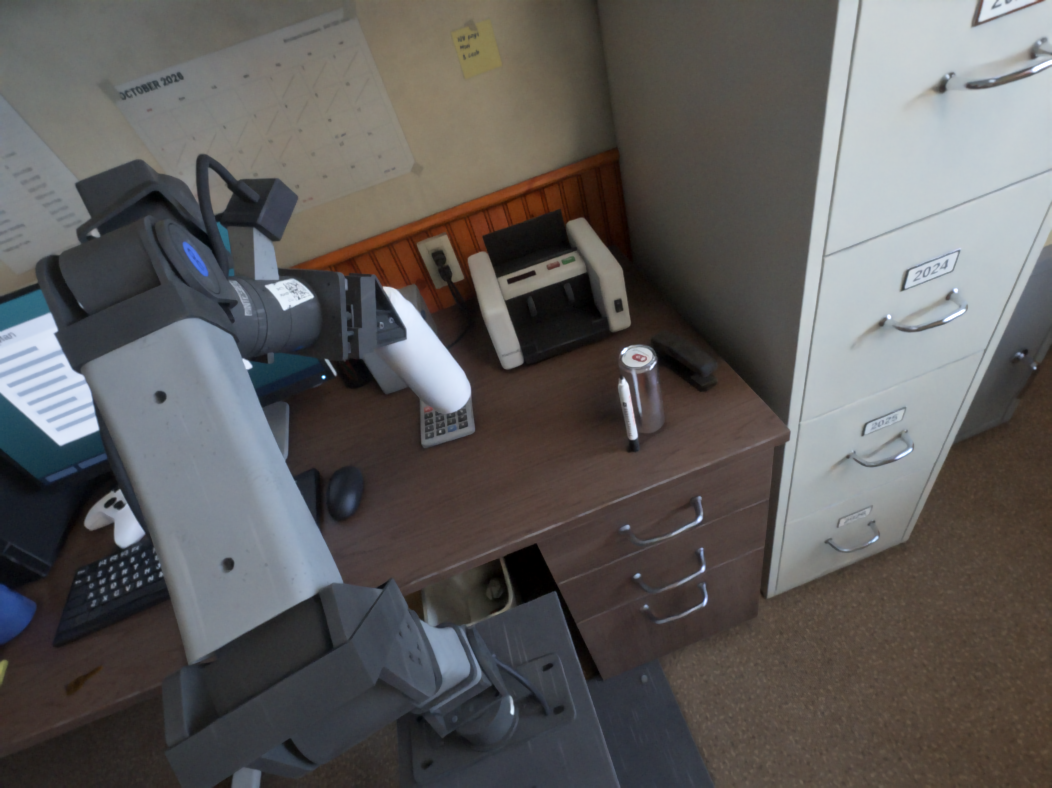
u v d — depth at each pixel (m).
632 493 0.761
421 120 1.007
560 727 0.570
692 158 0.836
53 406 0.851
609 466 0.806
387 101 0.971
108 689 0.741
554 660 0.613
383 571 0.770
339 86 0.937
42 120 0.855
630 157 1.087
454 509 0.820
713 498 0.866
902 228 0.665
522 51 0.982
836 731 1.094
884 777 1.025
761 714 1.146
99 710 0.726
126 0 0.796
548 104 1.052
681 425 0.829
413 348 0.556
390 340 0.500
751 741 1.116
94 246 0.265
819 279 0.682
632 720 1.187
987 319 0.835
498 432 0.918
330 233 1.090
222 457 0.249
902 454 0.949
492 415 0.953
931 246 0.697
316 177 1.017
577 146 1.120
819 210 0.609
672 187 0.947
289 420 1.095
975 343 0.867
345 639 0.219
